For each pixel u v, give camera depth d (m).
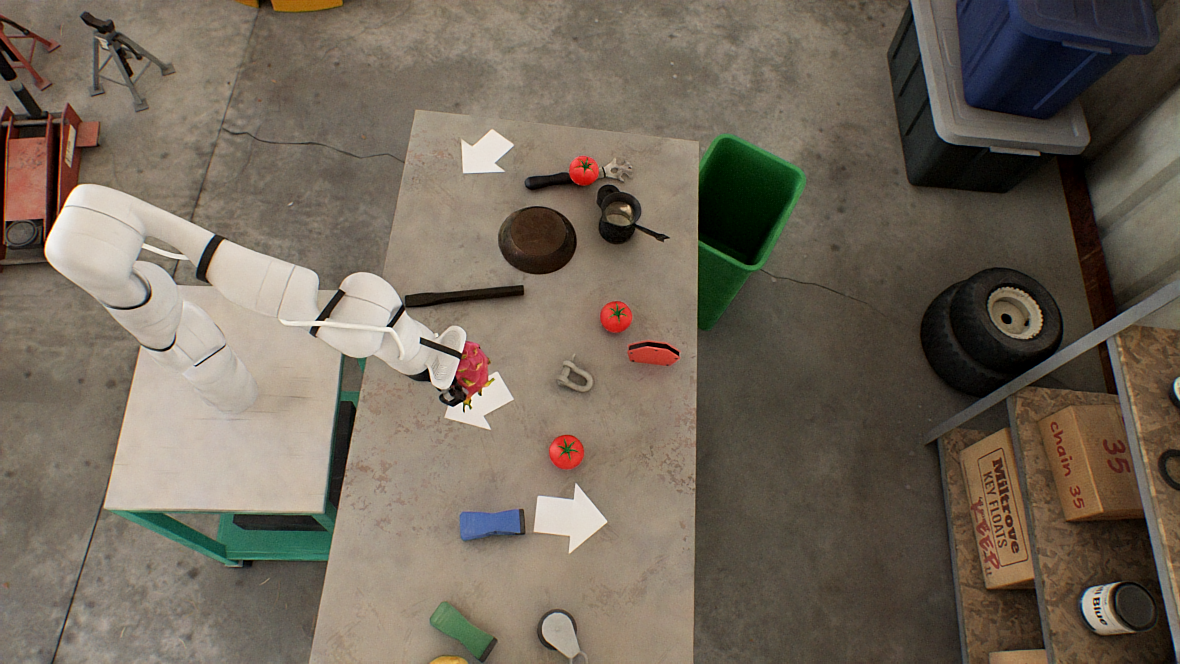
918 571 2.411
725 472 2.486
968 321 2.478
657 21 3.241
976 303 2.483
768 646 2.283
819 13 3.345
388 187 2.802
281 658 2.154
